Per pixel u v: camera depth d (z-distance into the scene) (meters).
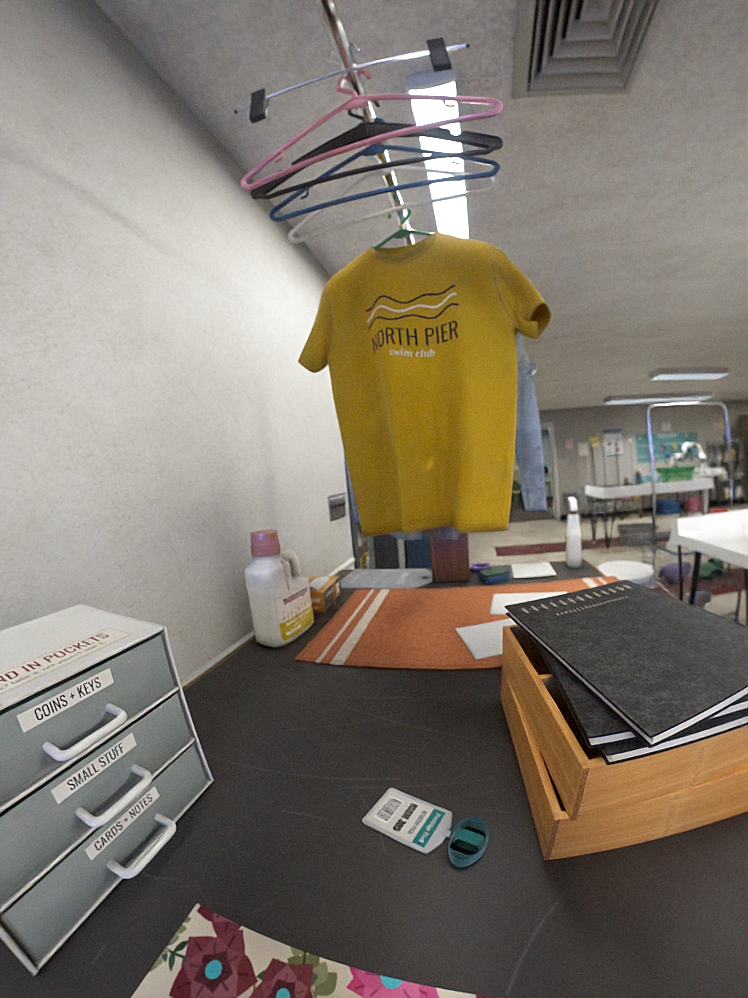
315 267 1.484
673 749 0.193
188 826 0.267
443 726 0.460
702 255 1.252
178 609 0.638
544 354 3.224
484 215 1.229
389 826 0.283
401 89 0.633
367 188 1.059
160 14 0.333
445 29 0.452
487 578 1.111
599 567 2.054
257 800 0.323
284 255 1.182
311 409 1.384
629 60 0.437
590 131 0.711
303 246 1.354
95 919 0.138
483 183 1.032
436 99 0.315
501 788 0.320
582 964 0.113
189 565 0.689
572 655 0.312
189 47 0.423
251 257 0.962
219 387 0.830
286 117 0.697
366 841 0.266
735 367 3.233
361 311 0.718
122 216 0.485
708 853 0.157
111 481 0.515
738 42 0.314
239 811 0.302
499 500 0.656
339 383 0.746
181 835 0.253
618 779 0.198
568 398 5.668
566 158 0.850
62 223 0.369
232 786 0.343
